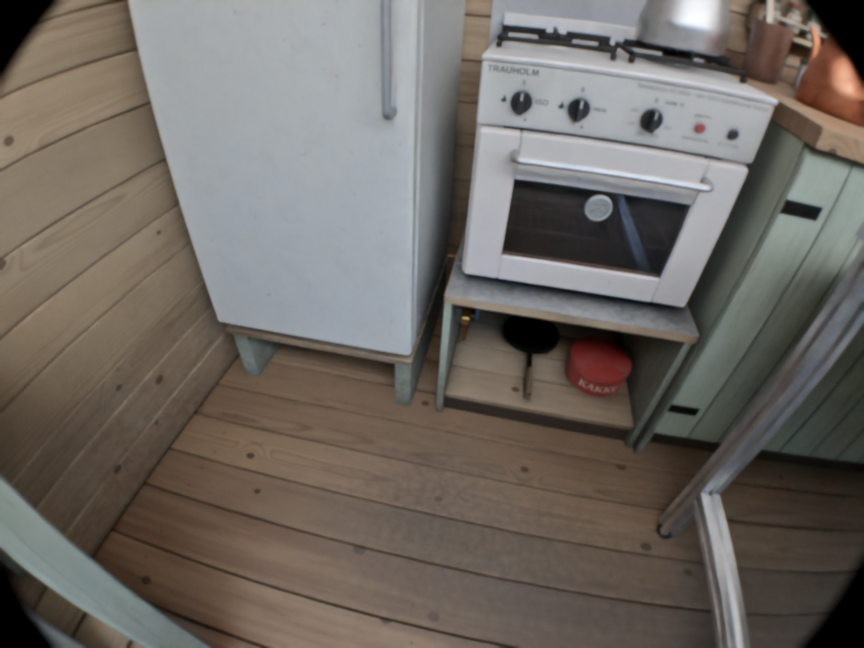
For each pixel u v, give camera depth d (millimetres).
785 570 881
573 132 741
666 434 1064
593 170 717
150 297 946
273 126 750
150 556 871
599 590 867
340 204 824
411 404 1240
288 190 828
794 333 783
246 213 882
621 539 954
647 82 664
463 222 1444
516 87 715
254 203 863
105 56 695
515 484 1068
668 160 719
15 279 621
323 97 700
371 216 827
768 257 704
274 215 871
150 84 738
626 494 1044
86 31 636
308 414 1198
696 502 823
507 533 963
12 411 641
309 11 617
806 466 1101
